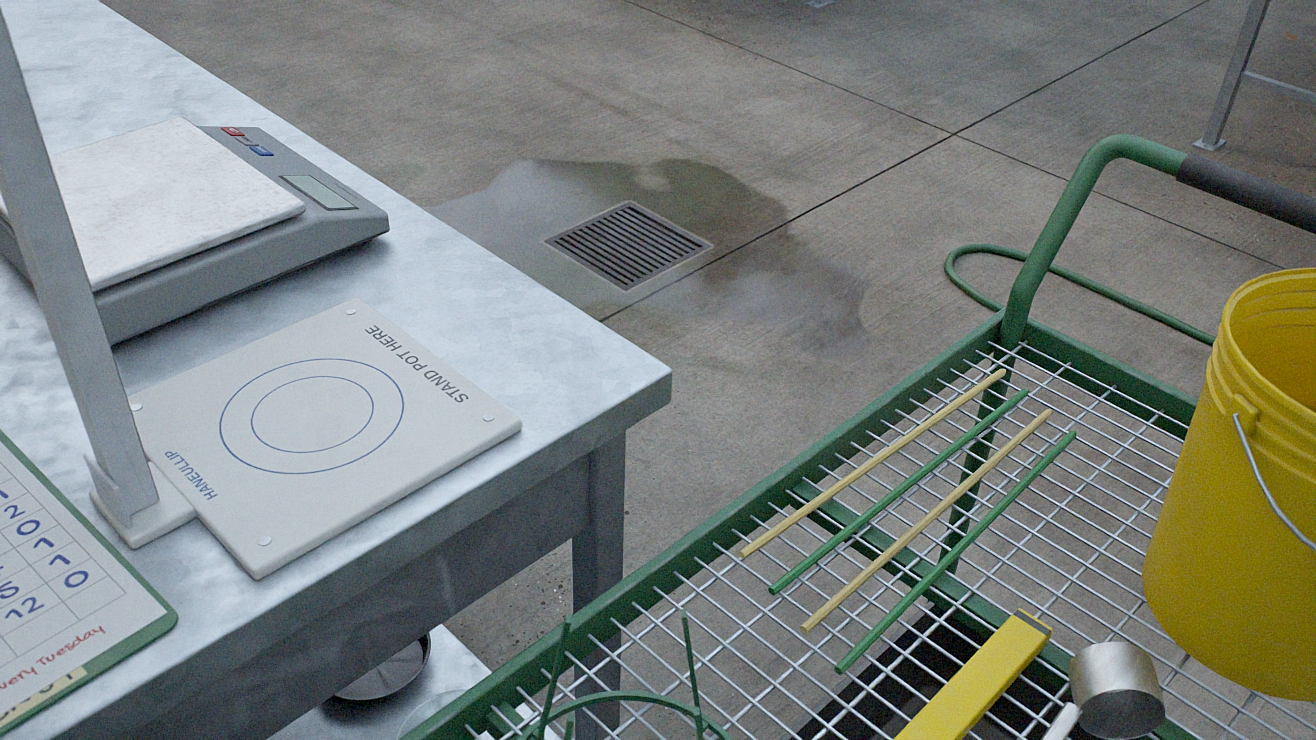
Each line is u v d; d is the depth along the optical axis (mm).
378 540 836
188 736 836
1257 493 813
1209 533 867
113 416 781
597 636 940
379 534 840
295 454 887
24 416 929
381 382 960
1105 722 874
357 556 825
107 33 1547
